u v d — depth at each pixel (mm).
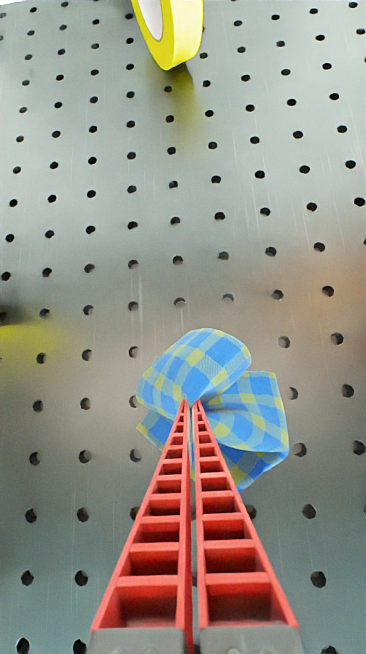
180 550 89
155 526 100
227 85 345
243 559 90
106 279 299
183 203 311
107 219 316
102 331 286
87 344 284
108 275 300
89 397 271
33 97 372
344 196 294
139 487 248
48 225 322
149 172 326
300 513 231
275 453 231
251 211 301
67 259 309
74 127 353
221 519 98
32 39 399
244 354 189
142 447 256
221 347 190
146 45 374
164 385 209
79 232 316
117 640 69
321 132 315
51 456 262
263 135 322
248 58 351
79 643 233
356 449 249
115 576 83
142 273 296
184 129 335
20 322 297
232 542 90
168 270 294
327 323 265
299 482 237
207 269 290
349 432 242
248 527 94
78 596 233
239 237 295
